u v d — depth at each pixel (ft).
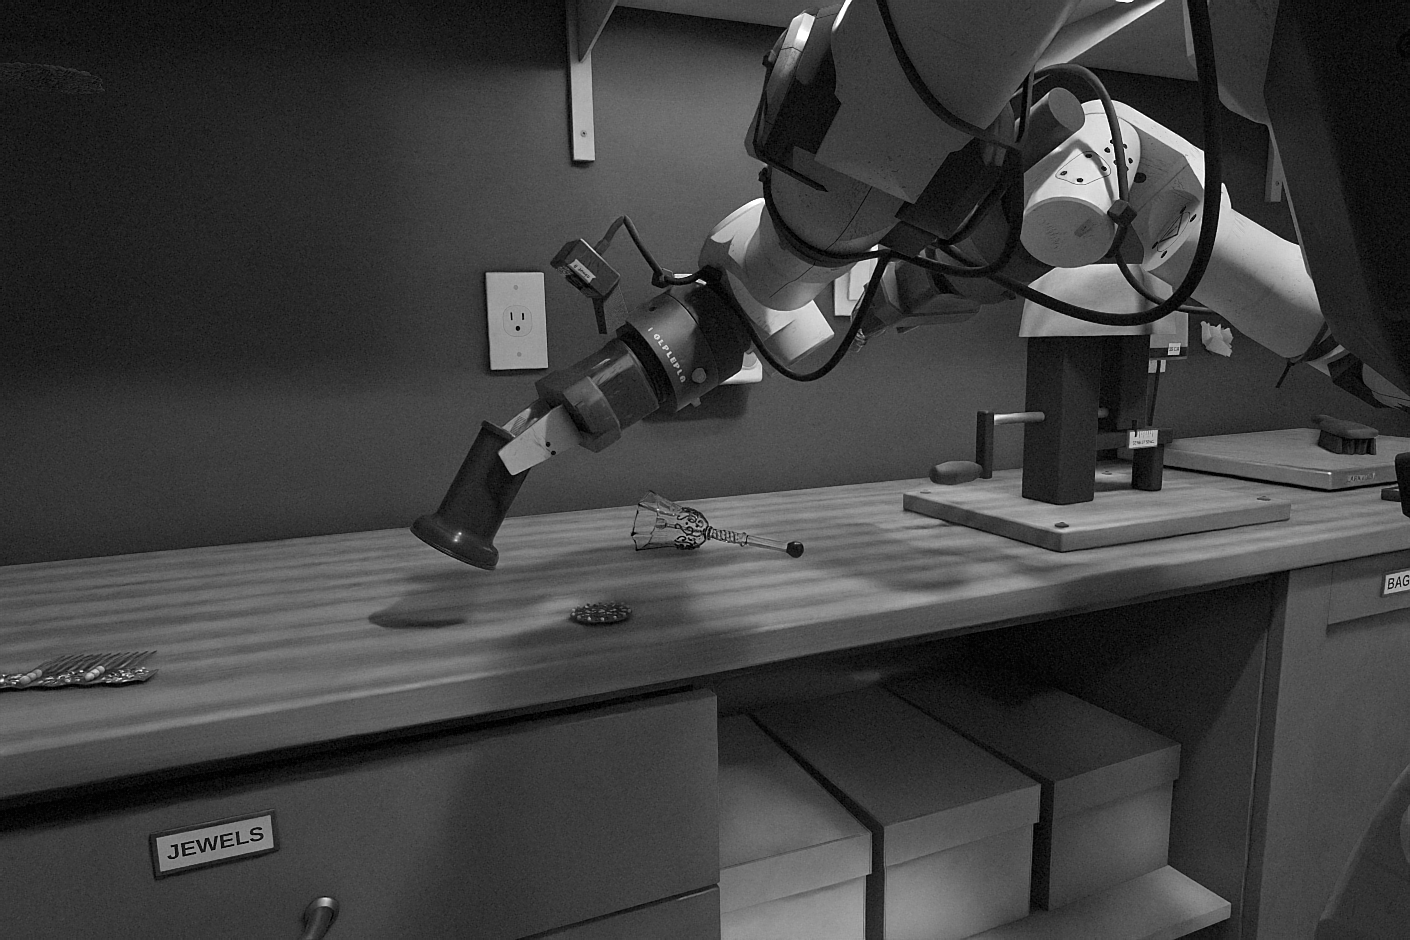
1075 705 3.822
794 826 2.924
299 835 1.862
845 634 2.288
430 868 1.984
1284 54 1.163
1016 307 4.495
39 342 2.932
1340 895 1.286
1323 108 1.111
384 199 3.279
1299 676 3.123
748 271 2.118
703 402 3.894
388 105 3.240
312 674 1.938
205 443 3.162
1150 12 3.657
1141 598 2.840
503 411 3.559
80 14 2.852
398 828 1.942
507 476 2.197
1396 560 3.253
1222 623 3.251
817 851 2.813
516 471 2.164
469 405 3.504
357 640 2.154
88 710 1.769
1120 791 3.337
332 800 1.879
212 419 3.160
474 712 1.932
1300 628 3.087
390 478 3.426
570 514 3.654
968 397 4.456
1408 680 3.438
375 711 1.849
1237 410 5.243
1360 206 1.103
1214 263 2.106
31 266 2.895
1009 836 3.160
